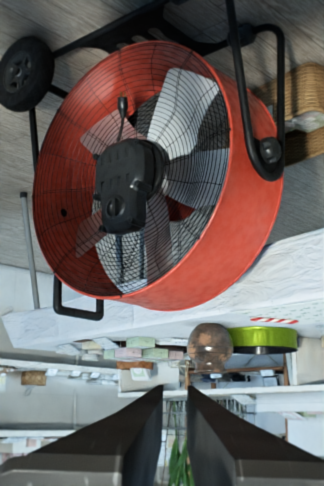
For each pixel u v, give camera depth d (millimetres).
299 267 1825
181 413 3186
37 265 4815
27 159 2856
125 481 161
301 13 1813
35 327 2936
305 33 1906
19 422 4679
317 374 2553
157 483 5556
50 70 1874
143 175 1641
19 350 4773
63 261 1859
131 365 3122
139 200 1645
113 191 1673
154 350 2757
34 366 4326
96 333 2551
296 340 2354
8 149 2753
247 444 167
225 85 1589
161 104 1798
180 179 1737
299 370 2498
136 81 1936
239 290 1991
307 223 3717
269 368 4754
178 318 2188
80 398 5117
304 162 2848
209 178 1677
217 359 2170
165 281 1568
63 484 152
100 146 1919
